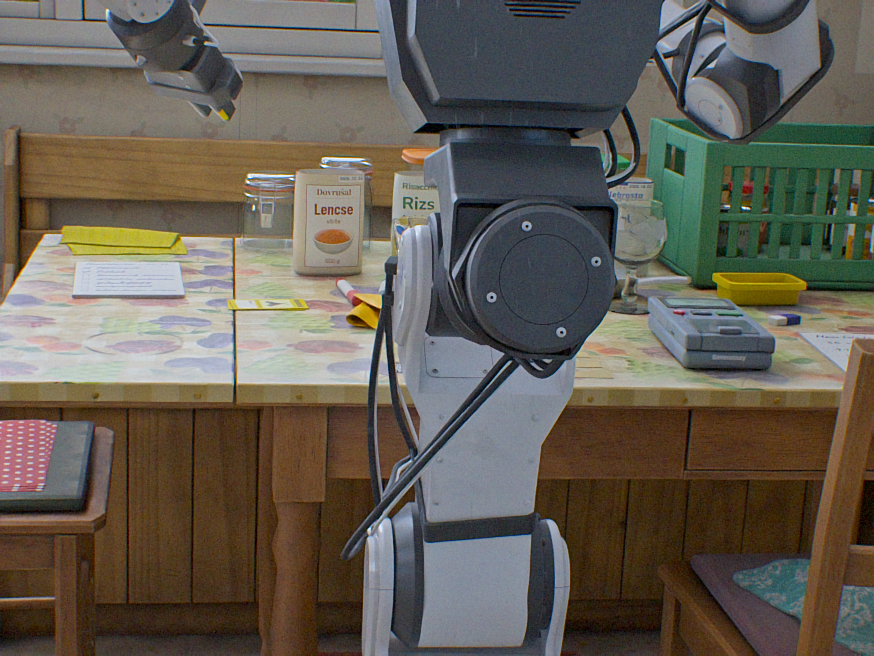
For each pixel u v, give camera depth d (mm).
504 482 1485
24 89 2929
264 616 2611
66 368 1753
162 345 1868
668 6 1670
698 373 1859
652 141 2538
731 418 1869
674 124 2548
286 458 1801
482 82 1248
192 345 1874
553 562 1543
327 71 2947
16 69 2918
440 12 1228
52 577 2743
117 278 2185
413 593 1508
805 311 2212
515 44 1242
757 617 1838
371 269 2351
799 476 1903
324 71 2946
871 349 1480
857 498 1540
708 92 1579
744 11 1493
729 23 1523
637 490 2843
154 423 2699
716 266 2313
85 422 2434
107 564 2750
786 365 1915
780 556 2028
